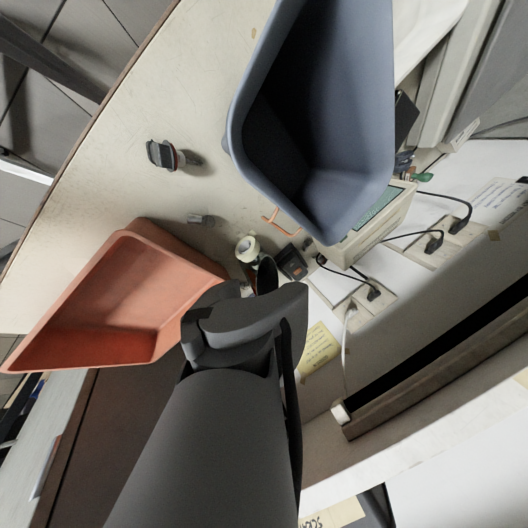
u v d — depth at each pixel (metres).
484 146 0.410
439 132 0.259
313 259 0.482
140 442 0.242
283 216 0.304
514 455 0.202
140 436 0.247
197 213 0.221
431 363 0.192
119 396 0.263
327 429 0.256
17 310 0.186
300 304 0.116
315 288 0.518
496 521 0.187
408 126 0.249
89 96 0.301
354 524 0.143
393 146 0.138
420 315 0.338
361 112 0.116
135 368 0.313
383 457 0.136
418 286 0.364
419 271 0.376
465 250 0.340
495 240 0.315
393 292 0.389
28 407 0.873
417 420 0.144
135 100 0.127
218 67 0.136
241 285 0.368
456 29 0.172
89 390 0.240
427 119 0.257
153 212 0.192
